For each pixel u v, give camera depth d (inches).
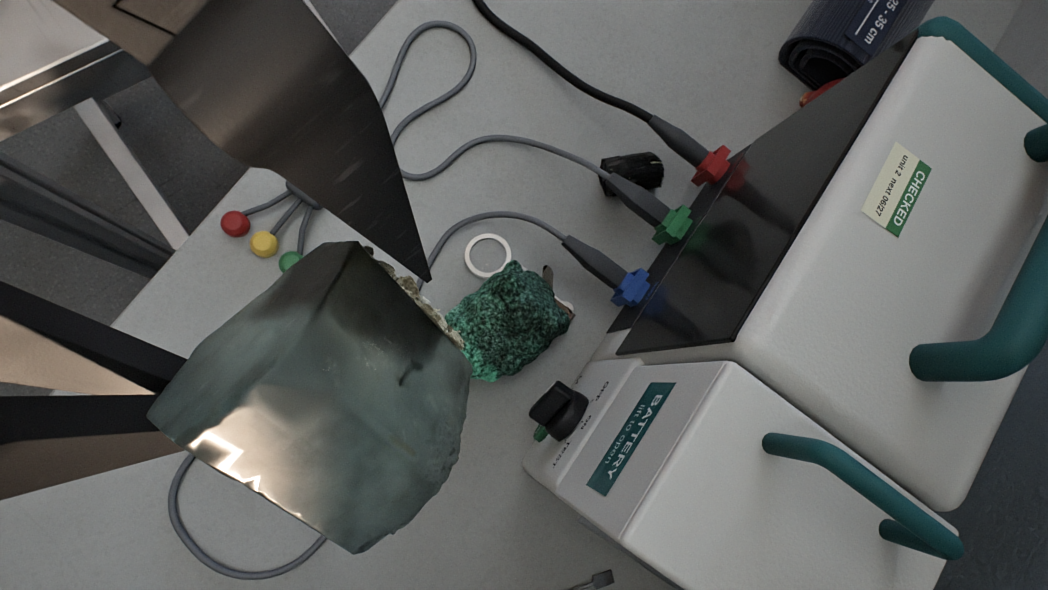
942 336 10.40
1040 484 12.15
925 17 22.26
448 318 16.40
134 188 42.38
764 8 20.87
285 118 2.89
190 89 2.66
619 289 16.79
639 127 19.38
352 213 4.09
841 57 19.07
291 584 15.83
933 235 10.60
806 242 10.22
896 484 9.93
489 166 18.21
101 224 24.96
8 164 19.87
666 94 19.71
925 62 11.05
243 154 2.90
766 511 9.37
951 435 10.21
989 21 22.87
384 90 17.65
